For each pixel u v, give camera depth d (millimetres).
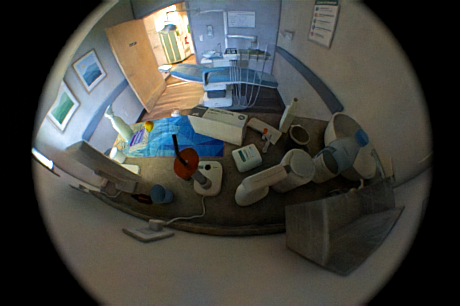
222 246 186
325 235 72
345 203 170
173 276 61
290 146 442
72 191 114
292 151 302
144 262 66
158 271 61
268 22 1132
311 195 393
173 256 108
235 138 467
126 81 1264
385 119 225
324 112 859
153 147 521
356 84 390
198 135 542
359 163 406
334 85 630
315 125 565
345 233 107
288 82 1534
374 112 304
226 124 409
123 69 982
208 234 284
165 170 463
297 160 285
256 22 1171
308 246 93
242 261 118
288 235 153
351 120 431
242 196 254
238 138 459
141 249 93
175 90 2378
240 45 1687
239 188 267
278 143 510
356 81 379
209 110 443
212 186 399
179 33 2517
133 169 451
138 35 871
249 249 168
